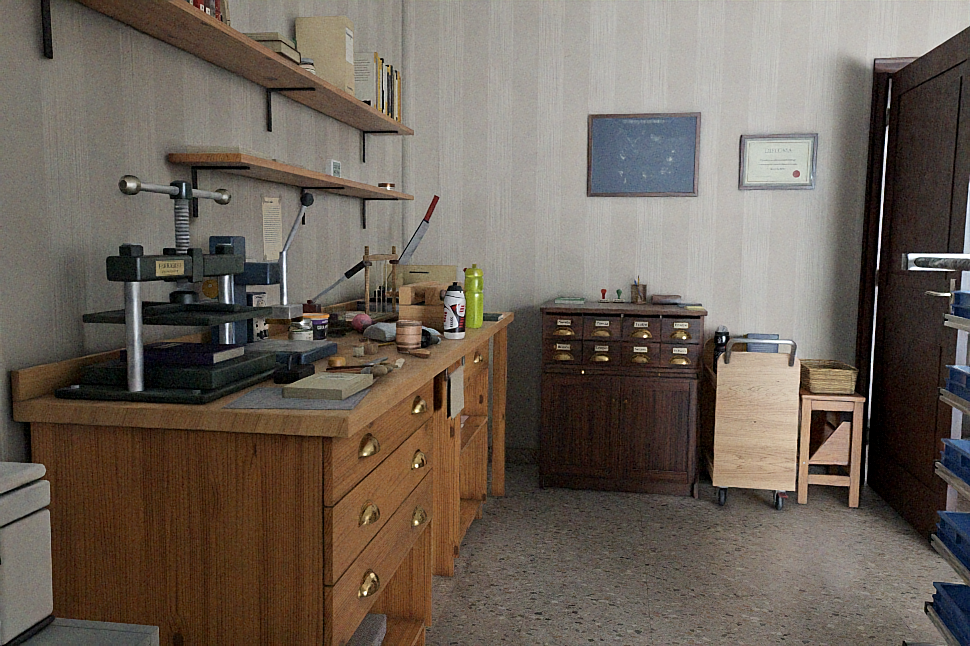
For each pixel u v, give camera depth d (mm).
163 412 1496
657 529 3338
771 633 2466
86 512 1565
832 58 3873
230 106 2387
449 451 2797
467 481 3425
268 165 2168
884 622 2556
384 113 3257
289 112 2807
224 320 1633
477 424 3226
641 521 3431
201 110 2225
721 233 4034
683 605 2642
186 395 1532
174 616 1554
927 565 3019
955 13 3769
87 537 1570
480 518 3430
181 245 1713
